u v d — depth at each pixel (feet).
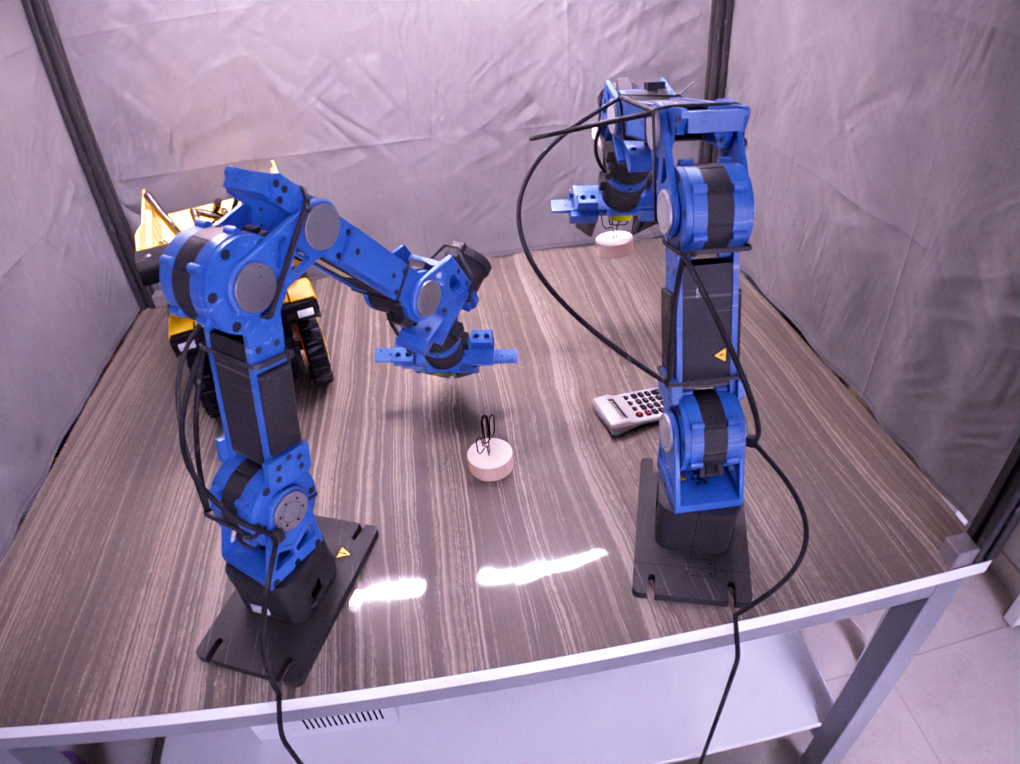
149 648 2.160
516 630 2.183
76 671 2.084
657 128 1.927
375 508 2.662
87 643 2.175
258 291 1.675
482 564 2.412
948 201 2.281
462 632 2.186
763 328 3.586
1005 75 1.912
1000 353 2.139
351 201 4.094
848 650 4.515
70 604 2.311
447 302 2.473
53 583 2.391
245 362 1.776
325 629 2.175
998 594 4.752
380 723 3.532
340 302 4.061
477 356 2.945
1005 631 4.491
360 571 2.406
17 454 2.704
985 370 2.217
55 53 3.153
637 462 2.801
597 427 2.996
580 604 2.252
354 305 4.020
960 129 2.163
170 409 3.266
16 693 2.008
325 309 4.001
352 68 3.605
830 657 4.485
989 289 2.156
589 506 2.615
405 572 2.398
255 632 2.172
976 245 2.192
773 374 3.246
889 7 2.378
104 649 2.156
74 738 2.053
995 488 2.109
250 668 2.061
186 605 2.305
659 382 2.270
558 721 3.518
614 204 3.032
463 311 3.889
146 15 3.234
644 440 2.909
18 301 2.857
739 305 2.075
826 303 3.214
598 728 3.473
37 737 2.023
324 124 3.777
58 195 3.305
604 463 2.807
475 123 3.903
